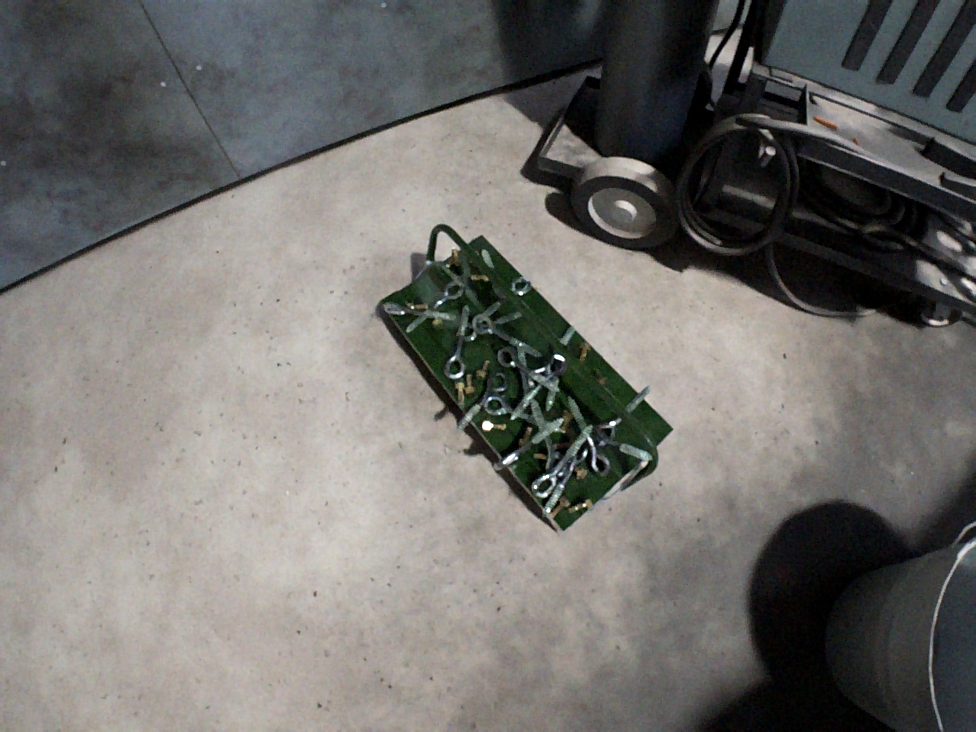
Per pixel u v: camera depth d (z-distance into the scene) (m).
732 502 0.624
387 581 0.585
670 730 0.447
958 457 0.608
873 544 0.555
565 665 0.511
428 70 1.026
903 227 0.717
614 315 0.822
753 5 0.793
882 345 0.747
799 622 0.509
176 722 0.444
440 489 0.664
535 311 0.718
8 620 0.492
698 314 0.814
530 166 1.039
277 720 0.462
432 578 0.588
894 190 0.447
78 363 0.786
